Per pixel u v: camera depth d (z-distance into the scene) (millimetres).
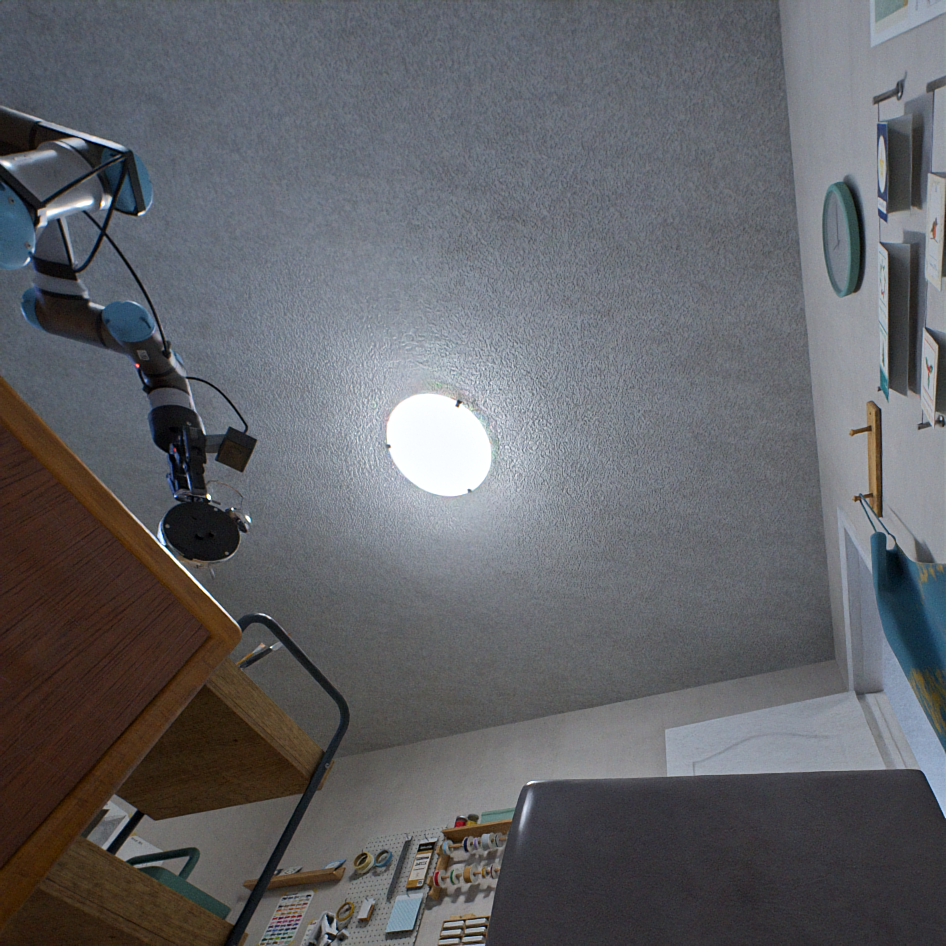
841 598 2504
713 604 2846
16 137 736
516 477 2436
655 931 760
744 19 1541
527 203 1819
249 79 1651
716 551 2643
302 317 2057
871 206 1199
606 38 1573
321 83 1651
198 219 1875
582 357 2114
